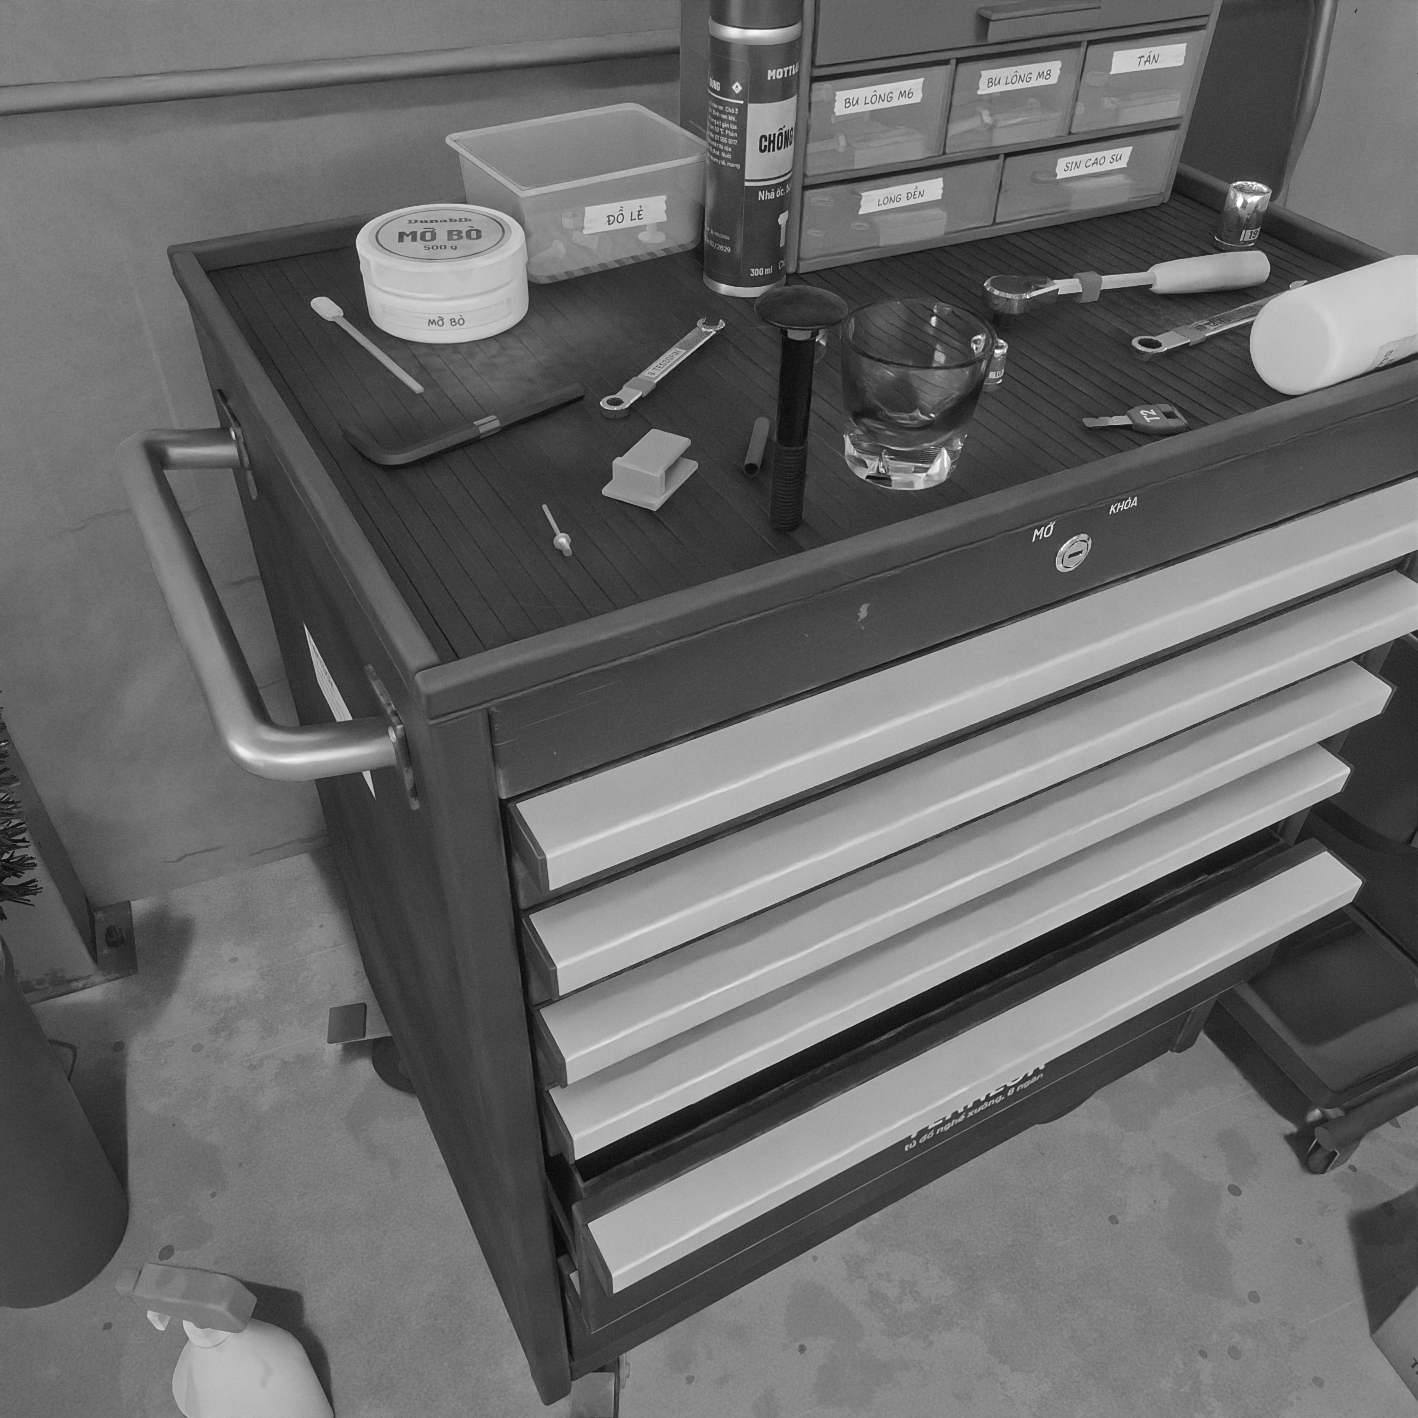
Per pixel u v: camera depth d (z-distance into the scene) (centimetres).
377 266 70.1
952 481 62.7
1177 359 72.9
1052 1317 119.5
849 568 55.9
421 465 62.7
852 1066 82.0
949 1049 83.1
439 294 70.2
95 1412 111.9
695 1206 74.9
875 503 61.1
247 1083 135.8
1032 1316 119.5
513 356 71.5
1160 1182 129.7
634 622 51.7
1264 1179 130.2
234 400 75.0
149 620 130.6
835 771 60.5
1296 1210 127.9
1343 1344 118.4
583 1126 70.0
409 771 58.7
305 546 67.5
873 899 72.4
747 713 60.7
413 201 114.6
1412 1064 128.7
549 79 112.6
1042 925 82.6
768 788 58.7
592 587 55.7
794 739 59.5
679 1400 113.4
